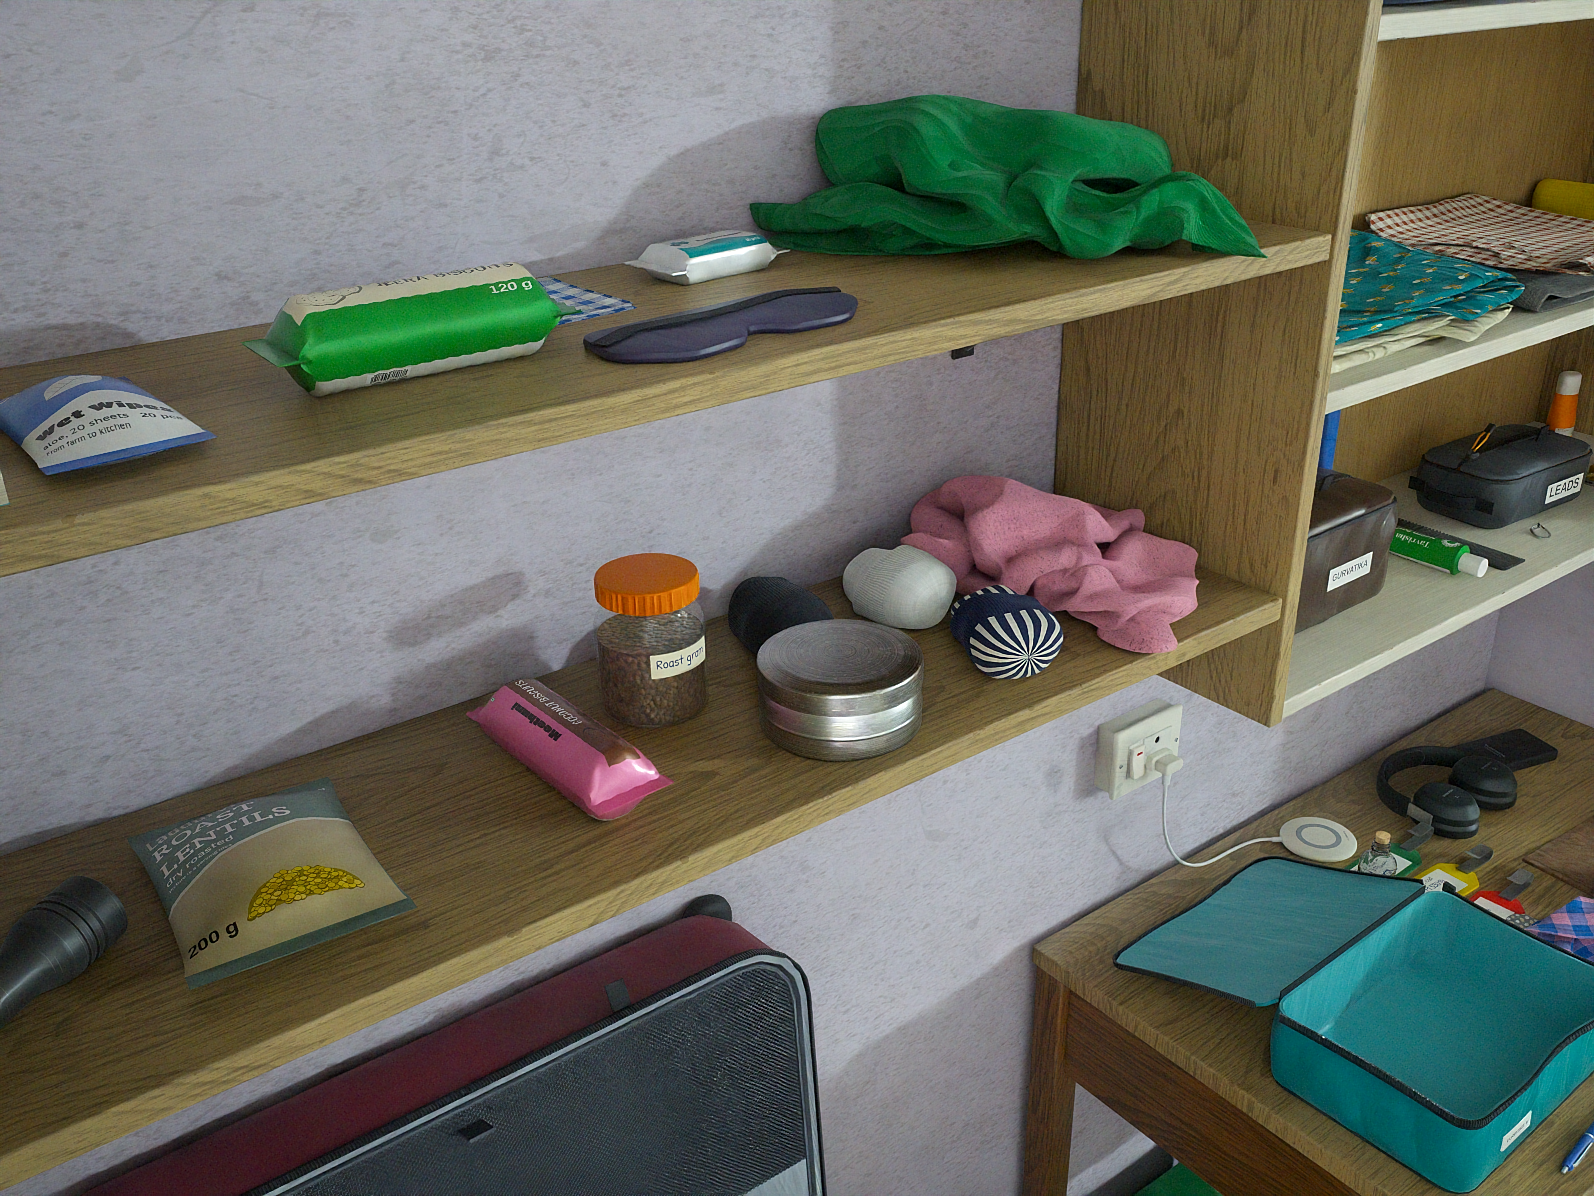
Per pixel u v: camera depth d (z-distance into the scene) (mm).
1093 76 1235
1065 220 981
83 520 615
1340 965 1472
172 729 953
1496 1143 1289
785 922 1383
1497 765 1858
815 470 1218
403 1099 1061
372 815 944
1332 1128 1373
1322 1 1052
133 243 843
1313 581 1361
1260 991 1435
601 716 1055
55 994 791
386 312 747
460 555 1041
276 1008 778
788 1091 1313
